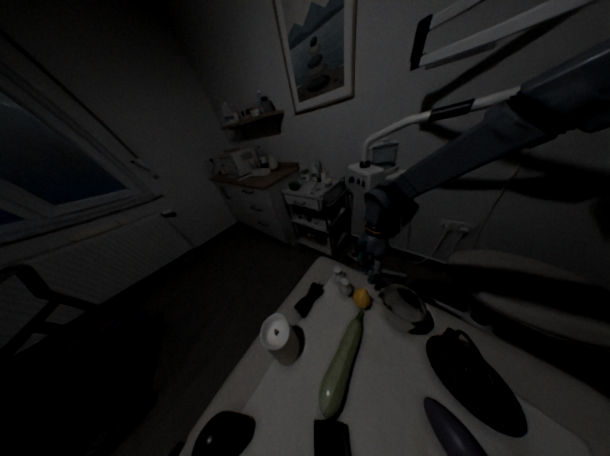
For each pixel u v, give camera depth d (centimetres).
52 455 83.1
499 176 84.2
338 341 48.8
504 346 44.1
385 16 78.8
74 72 141.6
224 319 133.5
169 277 193.0
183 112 184.1
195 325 136.0
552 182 78.5
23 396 104.9
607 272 88.0
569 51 64.0
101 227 156.7
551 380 40.3
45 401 99.3
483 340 44.9
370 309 53.9
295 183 135.0
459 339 45.3
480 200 92.8
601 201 76.6
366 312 53.5
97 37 146.6
